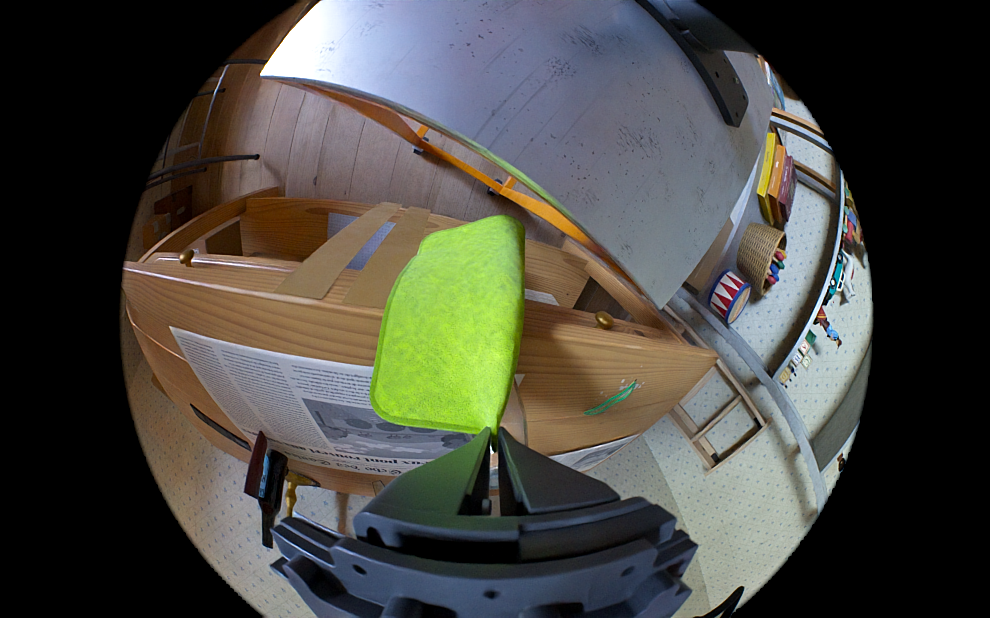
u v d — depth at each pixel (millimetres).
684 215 120
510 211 878
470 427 115
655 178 102
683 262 148
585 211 112
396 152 640
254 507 259
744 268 520
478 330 147
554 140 86
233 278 108
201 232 214
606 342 228
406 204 775
